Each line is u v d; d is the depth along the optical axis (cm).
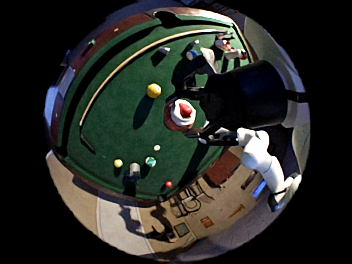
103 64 15.1
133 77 23.9
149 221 84.4
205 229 86.0
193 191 192.1
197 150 56.0
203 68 7.1
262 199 56.4
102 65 15.0
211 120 10.4
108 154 30.1
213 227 81.5
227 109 8.1
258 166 17.9
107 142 28.2
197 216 135.5
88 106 18.0
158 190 59.8
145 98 29.4
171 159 48.7
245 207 79.4
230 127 9.1
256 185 101.7
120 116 27.6
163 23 18.0
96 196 52.7
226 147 69.4
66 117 10.5
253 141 23.5
